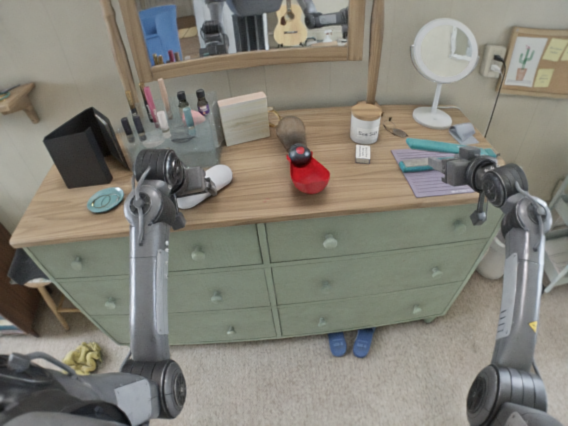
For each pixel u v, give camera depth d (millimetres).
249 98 849
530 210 435
